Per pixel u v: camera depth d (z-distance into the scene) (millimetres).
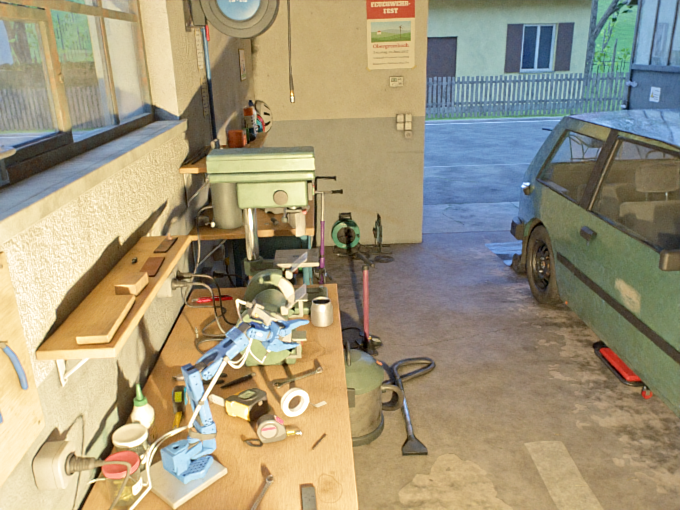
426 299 4426
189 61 2559
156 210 1944
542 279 4232
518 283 4681
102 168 1392
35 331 1102
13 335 989
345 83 5177
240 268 3413
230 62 3777
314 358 1836
